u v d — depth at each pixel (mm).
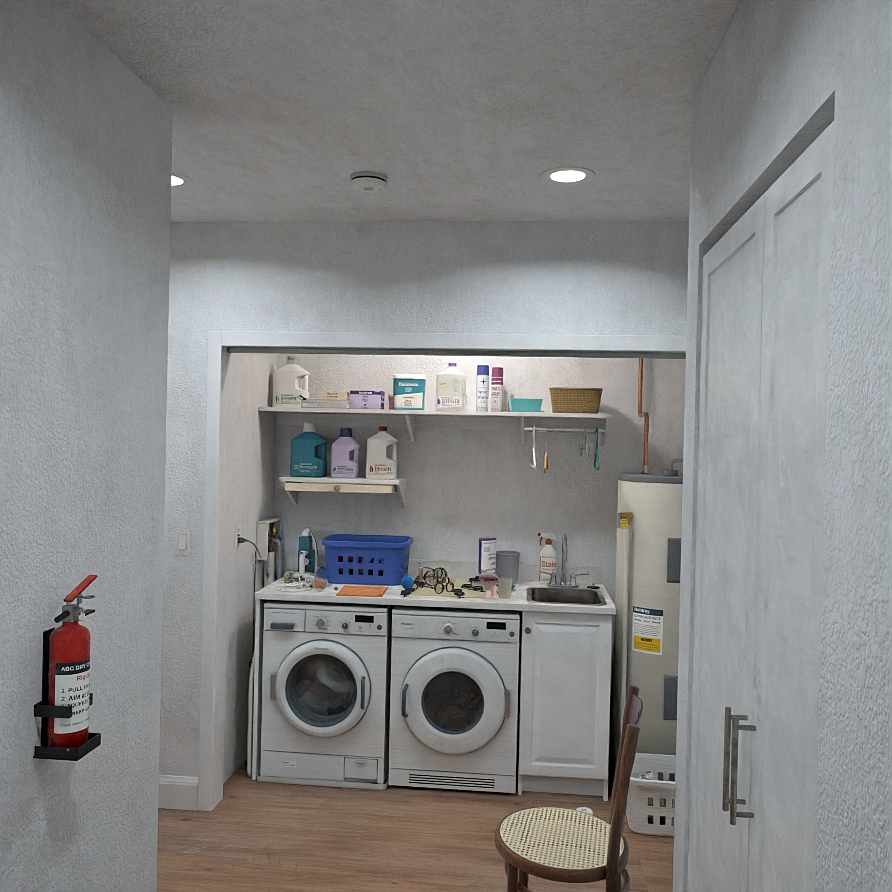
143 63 2023
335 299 3468
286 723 3826
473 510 4354
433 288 3426
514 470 4332
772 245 1441
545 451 4316
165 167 2269
